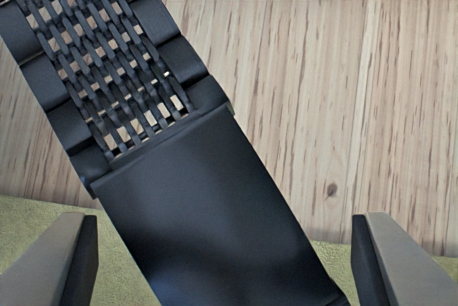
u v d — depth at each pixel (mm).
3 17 178
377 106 458
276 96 459
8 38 178
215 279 162
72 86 176
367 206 442
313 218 440
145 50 180
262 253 163
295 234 164
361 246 165
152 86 173
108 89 176
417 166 448
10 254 431
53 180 445
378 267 159
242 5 473
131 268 430
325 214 441
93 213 438
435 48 467
